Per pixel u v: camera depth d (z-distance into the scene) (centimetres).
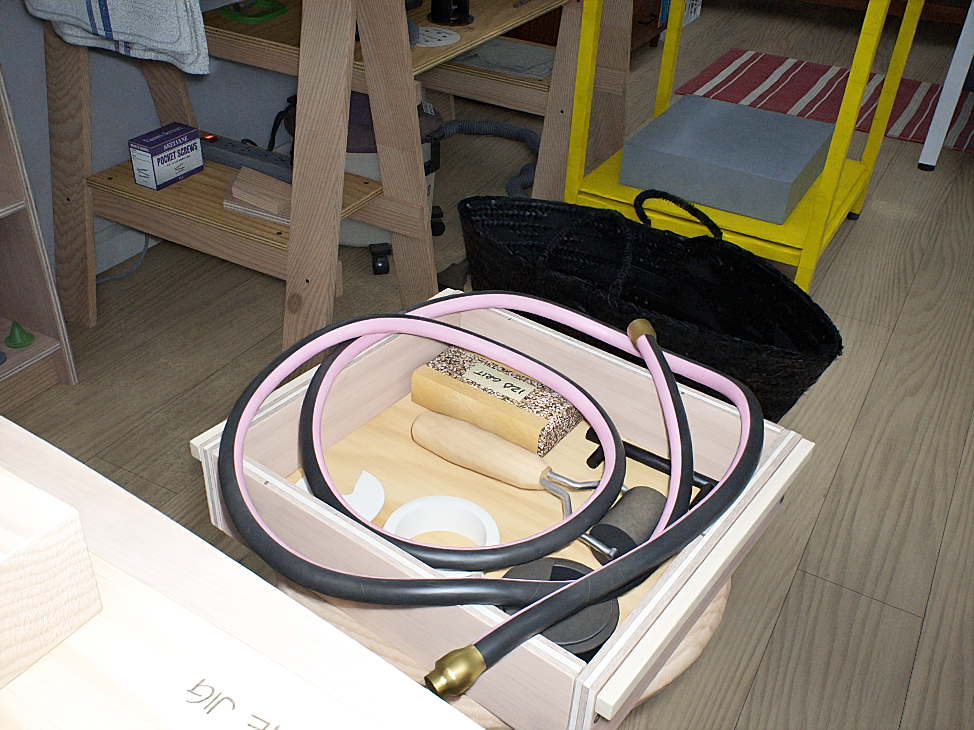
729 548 53.1
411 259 191.5
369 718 24.4
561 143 237.8
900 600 142.6
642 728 79.8
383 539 52.1
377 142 175.0
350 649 27.6
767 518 62.5
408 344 70.0
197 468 159.4
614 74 254.0
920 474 166.6
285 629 28.1
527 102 240.9
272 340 191.7
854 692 128.8
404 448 67.2
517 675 48.0
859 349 198.7
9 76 178.8
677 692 127.4
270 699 24.7
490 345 69.0
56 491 32.4
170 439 165.2
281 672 25.4
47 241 197.2
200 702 24.5
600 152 274.1
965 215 254.9
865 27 176.1
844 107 184.3
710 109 240.0
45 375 173.8
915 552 151.0
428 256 188.4
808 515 156.7
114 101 201.1
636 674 45.9
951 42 389.8
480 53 243.7
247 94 235.4
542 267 133.3
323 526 53.3
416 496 63.2
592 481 61.2
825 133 229.4
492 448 62.5
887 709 126.9
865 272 226.5
